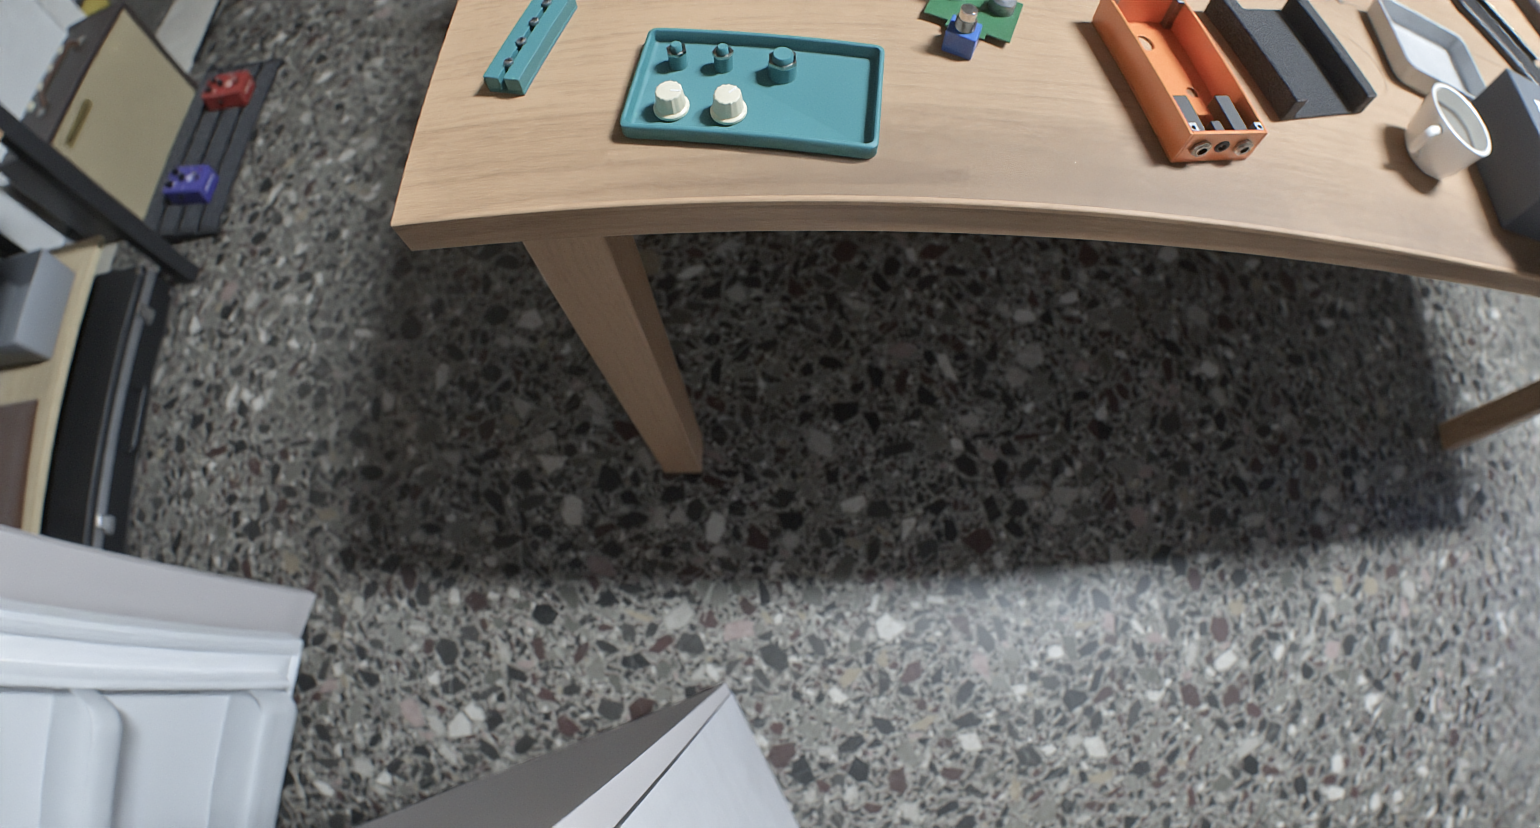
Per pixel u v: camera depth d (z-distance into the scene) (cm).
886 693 101.8
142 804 61.0
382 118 132.5
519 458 111.9
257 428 113.6
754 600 105.8
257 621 91.0
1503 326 118.9
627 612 105.4
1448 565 103.8
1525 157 31.9
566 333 117.7
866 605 105.5
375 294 120.5
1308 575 104.7
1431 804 90.3
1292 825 92.3
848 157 35.8
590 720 100.8
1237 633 102.6
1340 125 37.7
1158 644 102.7
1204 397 114.0
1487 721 93.8
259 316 120.0
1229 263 121.5
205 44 145.3
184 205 124.3
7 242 96.8
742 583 106.5
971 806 96.6
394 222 35.2
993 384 114.7
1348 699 98.0
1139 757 97.7
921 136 36.2
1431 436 111.4
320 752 98.0
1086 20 39.2
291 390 115.6
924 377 115.1
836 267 120.6
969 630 104.2
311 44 141.2
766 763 98.9
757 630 104.6
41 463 90.2
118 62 105.2
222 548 107.4
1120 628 103.6
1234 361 115.8
